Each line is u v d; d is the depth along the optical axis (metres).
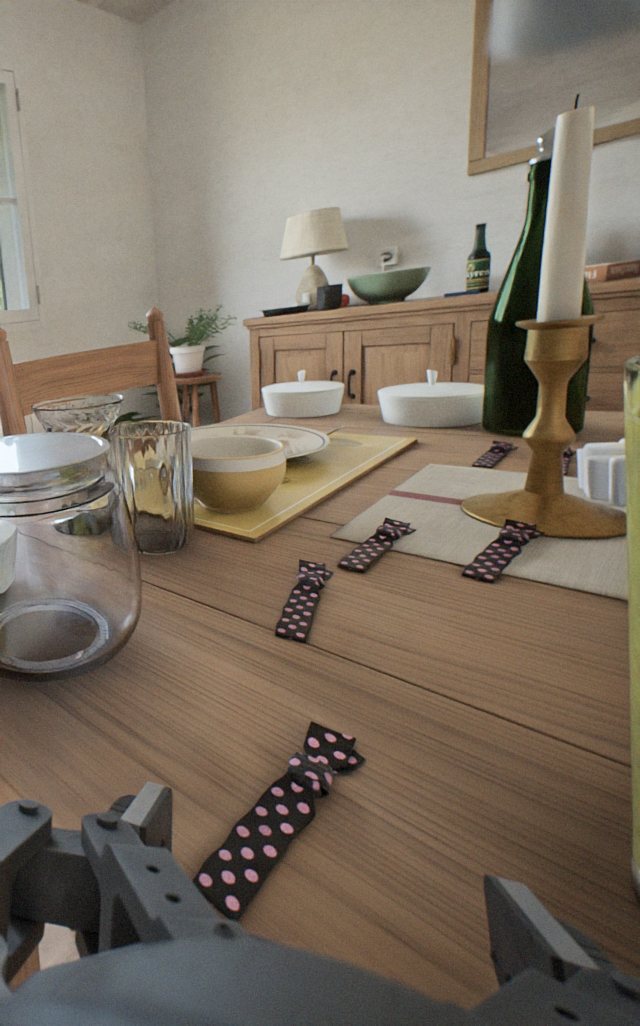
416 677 0.253
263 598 0.338
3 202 2.409
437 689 0.244
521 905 0.108
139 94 2.864
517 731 0.216
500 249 1.884
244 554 0.401
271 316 2.121
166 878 0.093
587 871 0.163
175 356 2.428
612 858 0.166
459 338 1.661
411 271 1.819
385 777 0.203
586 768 0.196
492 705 0.231
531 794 0.189
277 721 0.237
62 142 2.571
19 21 2.366
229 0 2.440
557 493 0.386
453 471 0.516
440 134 1.950
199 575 0.378
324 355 1.996
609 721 0.216
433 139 1.968
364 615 0.307
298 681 0.260
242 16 2.410
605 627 0.271
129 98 2.821
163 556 0.415
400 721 0.228
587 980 0.085
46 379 0.728
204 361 2.789
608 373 1.425
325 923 0.158
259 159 2.479
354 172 2.188
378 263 2.152
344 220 2.252
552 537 0.366
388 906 0.161
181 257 2.914
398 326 1.784
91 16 2.615
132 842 0.116
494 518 0.394
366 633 0.291
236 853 0.180
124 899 0.092
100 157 2.730
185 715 0.247
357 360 1.904
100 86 2.689
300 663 0.273
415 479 0.507
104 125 2.728
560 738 0.211
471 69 1.849
